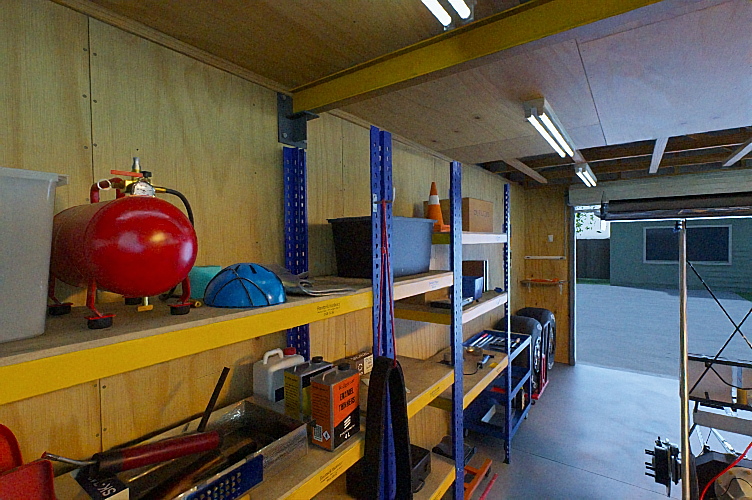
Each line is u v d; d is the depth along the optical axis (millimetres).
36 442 1031
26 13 1012
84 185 1119
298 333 1752
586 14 1060
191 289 1191
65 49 1081
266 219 1674
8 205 983
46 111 1047
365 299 1388
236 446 1259
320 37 1334
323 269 1983
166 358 797
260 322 997
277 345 1728
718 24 1286
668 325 7564
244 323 956
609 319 8191
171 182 1330
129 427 1221
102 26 1156
